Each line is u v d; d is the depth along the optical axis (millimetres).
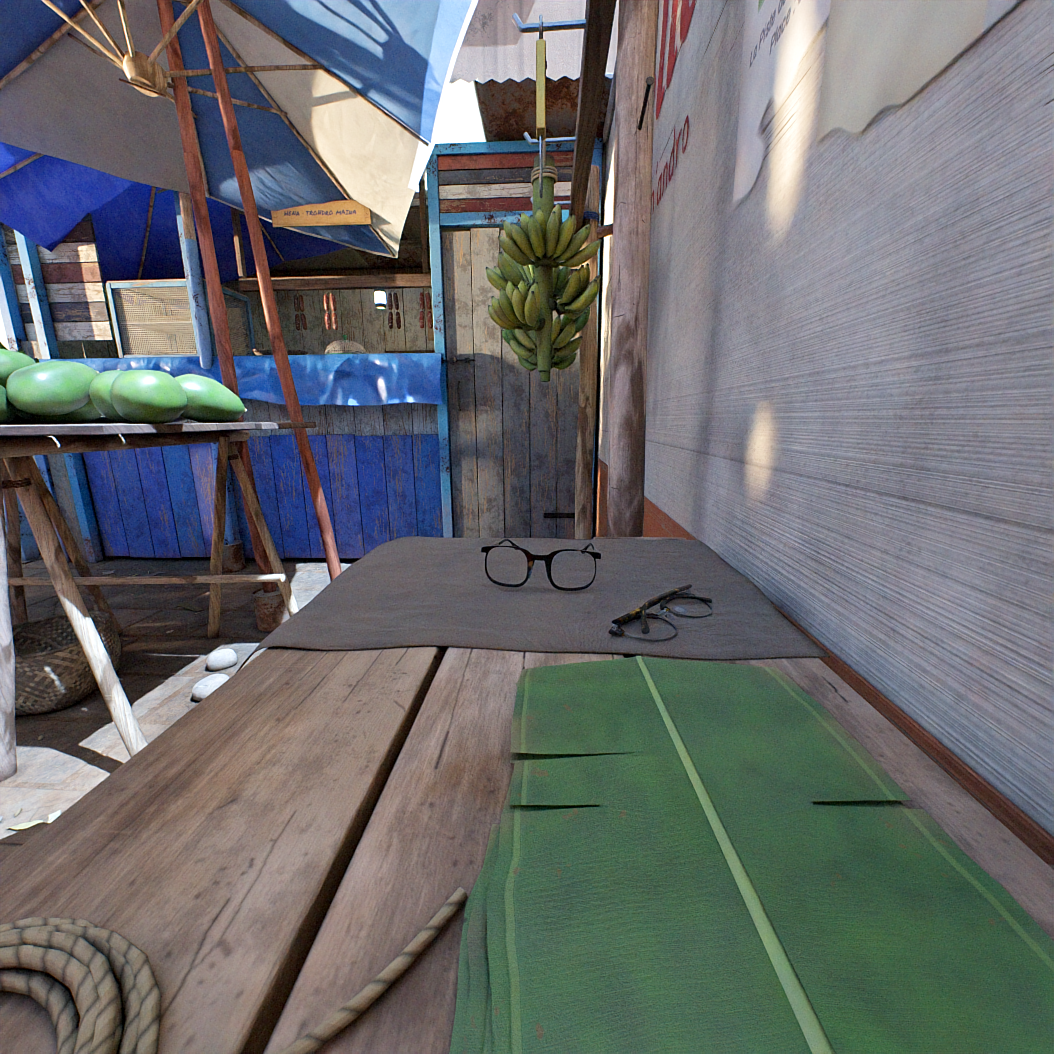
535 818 204
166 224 2929
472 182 2454
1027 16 262
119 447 1315
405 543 681
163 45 1504
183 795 229
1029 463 262
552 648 374
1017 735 267
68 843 203
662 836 194
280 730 277
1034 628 258
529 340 1320
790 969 145
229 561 2841
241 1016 143
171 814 218
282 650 374
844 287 431
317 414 2852
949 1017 134
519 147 2393
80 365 1211
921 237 340
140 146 2167
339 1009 141
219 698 310
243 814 218
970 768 296
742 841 191
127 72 1531
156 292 2921
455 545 679
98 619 1728
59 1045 132
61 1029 135
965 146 303
